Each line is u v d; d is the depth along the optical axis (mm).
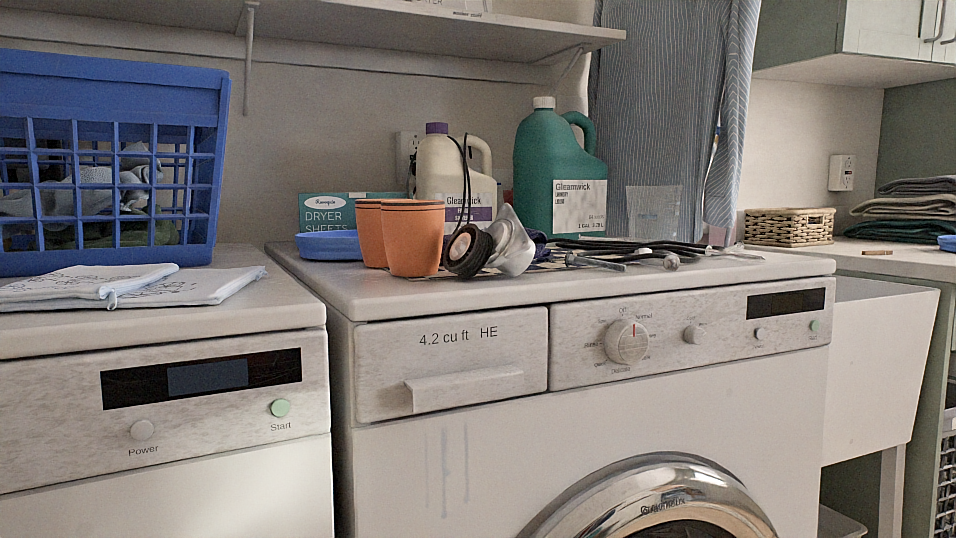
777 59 1630
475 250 643
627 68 1393
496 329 619
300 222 985
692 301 734
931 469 1360
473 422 626
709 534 768
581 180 1146
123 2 992
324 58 1254
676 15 1252
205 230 794
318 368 544
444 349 596
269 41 1205
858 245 1726
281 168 1262
